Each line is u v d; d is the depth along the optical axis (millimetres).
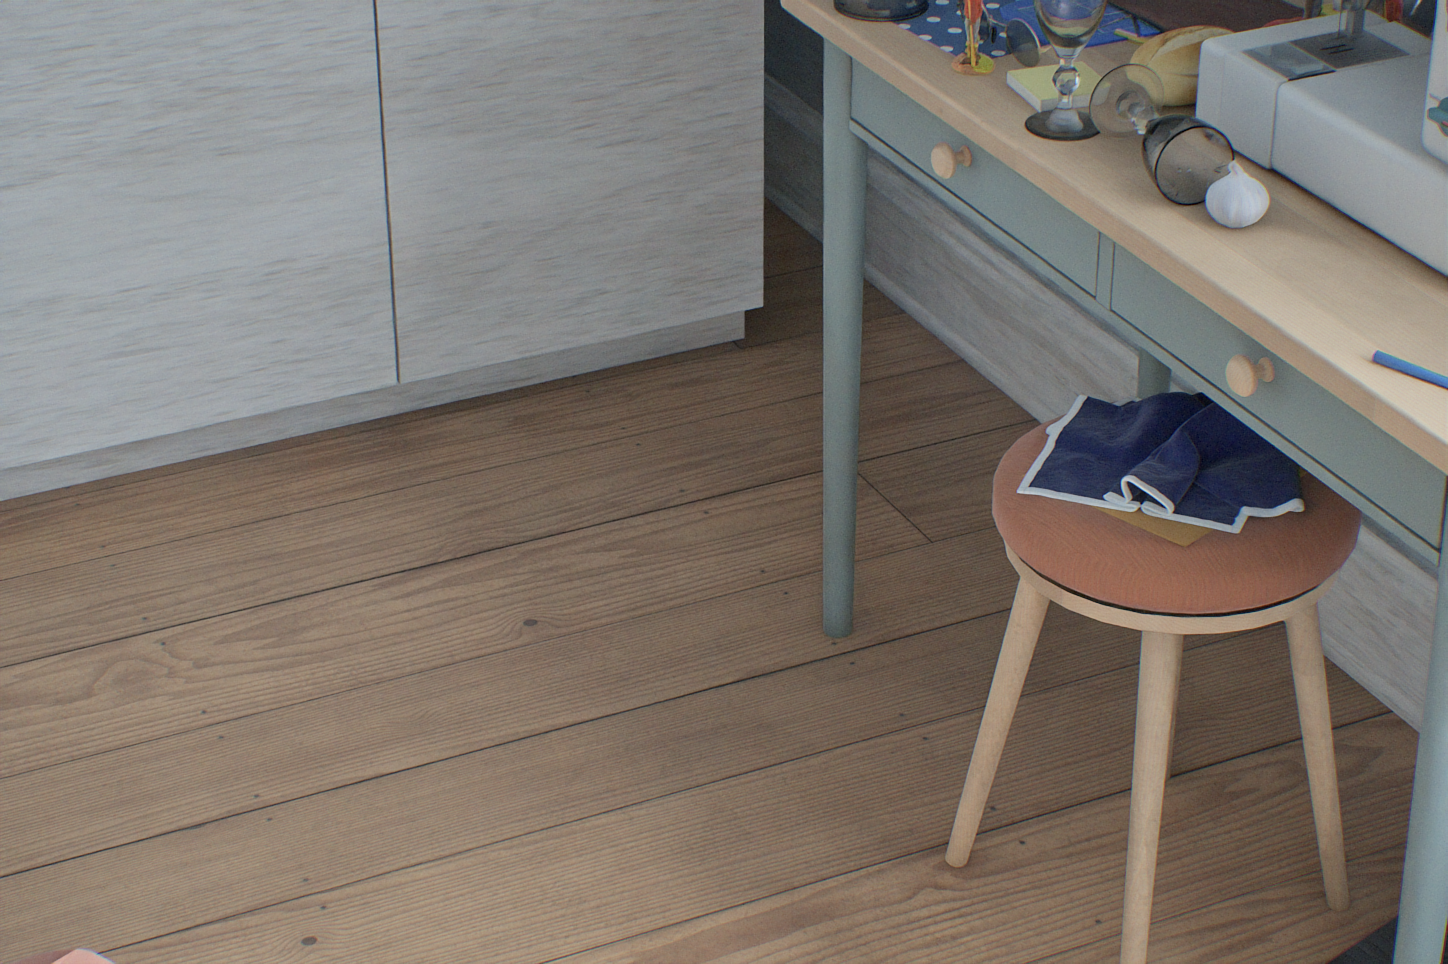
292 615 3376
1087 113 2704
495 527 3545
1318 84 2534
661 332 3913
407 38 3500
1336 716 3189
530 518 3563
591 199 3705
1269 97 2554
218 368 3584
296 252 3561
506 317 3727
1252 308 2358
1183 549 2593
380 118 3532
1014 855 2978
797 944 2857
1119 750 3136
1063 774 3099
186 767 3117
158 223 3467
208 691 3242
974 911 2900
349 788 3083
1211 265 2425
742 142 3764
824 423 3211
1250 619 2622
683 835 3010
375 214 3584
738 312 3952
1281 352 2331
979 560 3473
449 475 3655
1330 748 2816
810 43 4179
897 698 3223
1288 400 2409
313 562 3477
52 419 3519
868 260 4125
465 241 3654
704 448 3711
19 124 3341
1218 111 2631
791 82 4262
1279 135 2552
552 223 3696
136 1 3337
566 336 3778
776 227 4279
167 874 2957
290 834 3014
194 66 3401
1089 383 3646
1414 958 2412
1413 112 2480
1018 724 3179
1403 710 3180
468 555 3489
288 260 3561
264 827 3025
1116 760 3120
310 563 3475
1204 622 2614
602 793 3073
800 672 3269
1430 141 2390
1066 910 2900
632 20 3619
